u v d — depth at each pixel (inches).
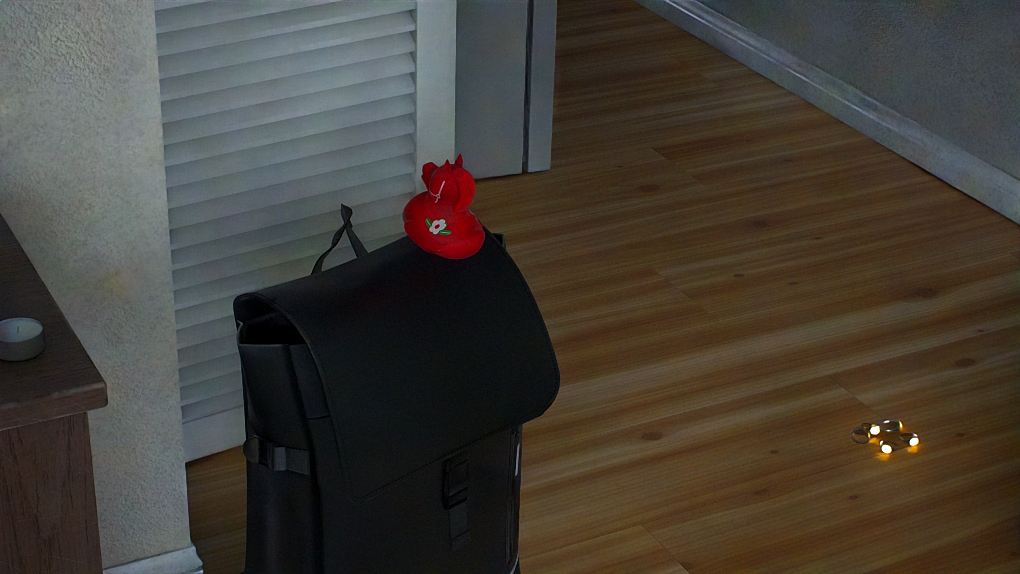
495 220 112.60
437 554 69.56
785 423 92.28
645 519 84.42
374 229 87.64
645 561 81.51
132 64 66.54
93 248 68.98
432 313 67.03
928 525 84.60
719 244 110.44
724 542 82.96
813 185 118.59
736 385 95.52
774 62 134.23
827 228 112.85
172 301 71.57
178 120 79.67
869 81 125.11
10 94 64.85
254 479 67.81
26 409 51.26
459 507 69.34
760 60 135.73
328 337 63.57
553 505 85.23
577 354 97.99
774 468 88.55
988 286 106.42
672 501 85.79
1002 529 84.47
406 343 65.66
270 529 67.76
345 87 83.80
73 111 66.24
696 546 82.63
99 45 65.63
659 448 89.87
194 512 83.95
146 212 69.37
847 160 122.39
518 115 115.53
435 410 66.39
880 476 88.17
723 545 82.76
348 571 67.45
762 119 128.47
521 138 116.36
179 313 83.55
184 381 84.80
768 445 90.39
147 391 72.80
